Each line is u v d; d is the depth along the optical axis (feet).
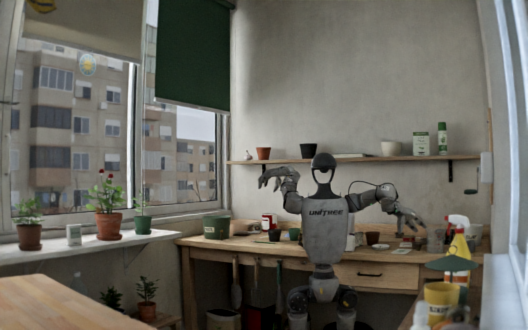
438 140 7.563
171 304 8.087
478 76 7.430
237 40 10.103
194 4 8.692
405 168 8.182
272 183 9.619
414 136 7.750
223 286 9.676
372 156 8.517
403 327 3.380
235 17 9.873
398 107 8.249
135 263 7.304
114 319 2.741
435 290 3.557
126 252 7.110
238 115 10.065
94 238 6.005
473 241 5.921
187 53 8.504
